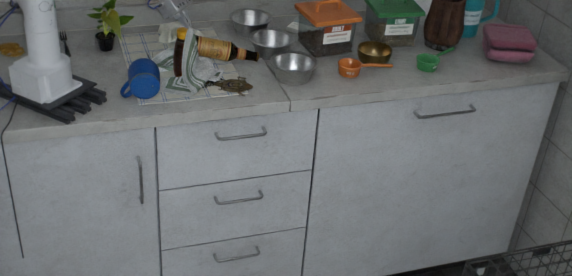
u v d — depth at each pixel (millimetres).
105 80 2024
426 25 2327
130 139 1922
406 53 2310
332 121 2110
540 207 2585
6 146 1816
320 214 2304
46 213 1965
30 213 1948
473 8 2380
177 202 2090
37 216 1961
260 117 2019
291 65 2148
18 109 1862
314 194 2247
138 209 2058
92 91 1906
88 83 1929
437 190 2419
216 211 2156
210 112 1933
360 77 2146
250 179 2131
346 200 2307
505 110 2315
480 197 2509
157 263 2195
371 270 2536
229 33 2347
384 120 2173
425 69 2198
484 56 2331
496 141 2380
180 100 1952
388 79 2147
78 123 1825
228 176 2098
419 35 2438
